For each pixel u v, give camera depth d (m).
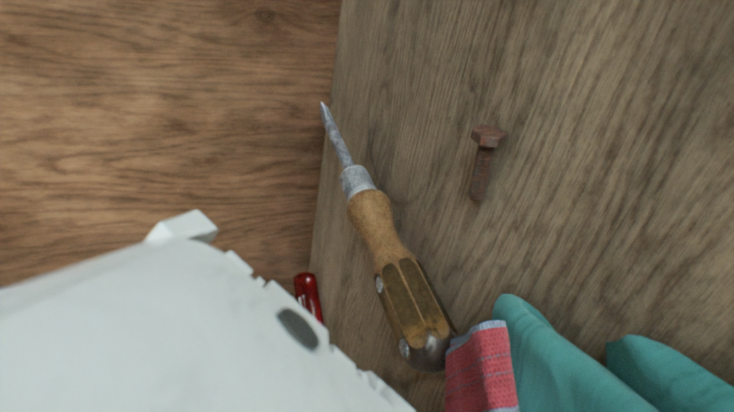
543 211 0.152
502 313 0.156
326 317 0.439
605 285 0.130
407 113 0.246
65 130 0.424
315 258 0.466
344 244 0.369
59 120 0.417
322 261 0.440
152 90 0.427
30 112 0.405
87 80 0.404
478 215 0.189
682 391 0.100
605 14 0.124
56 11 0.365
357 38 0.311
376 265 0.234
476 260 0.192
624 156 0.122
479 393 0.152
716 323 0.101
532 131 0.155
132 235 0.516
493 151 0.172
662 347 0.108
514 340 0.148
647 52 0.113
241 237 0.567
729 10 0.094
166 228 0.052
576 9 0.134
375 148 0.293
